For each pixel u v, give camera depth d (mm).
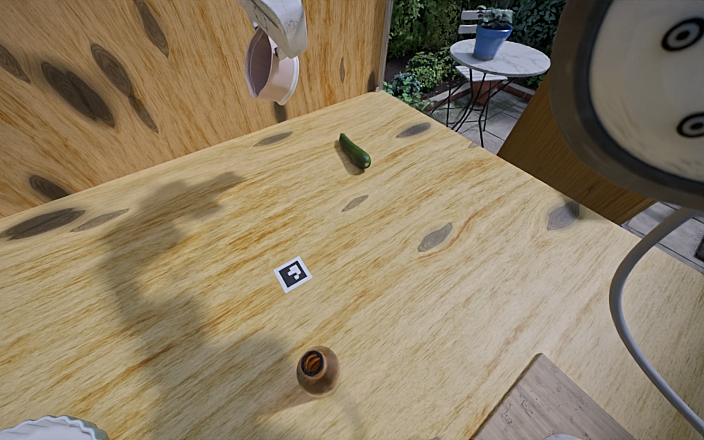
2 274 534
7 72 487
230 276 536
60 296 505
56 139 592
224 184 713
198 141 789
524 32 3028
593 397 408
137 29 552
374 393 409
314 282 529
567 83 70
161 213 644
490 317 487
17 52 479
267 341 456
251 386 413
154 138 711
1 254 564
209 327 470
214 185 710
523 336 466
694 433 381
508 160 1250
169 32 586
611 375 428
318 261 561
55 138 590
